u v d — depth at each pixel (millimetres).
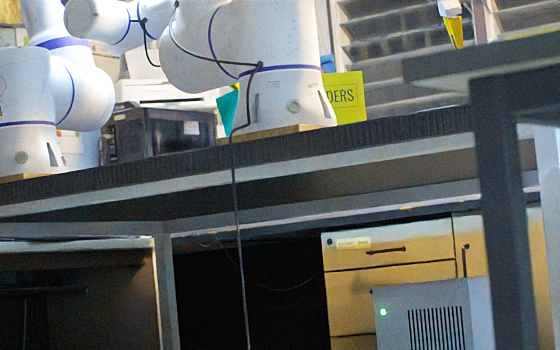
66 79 2944
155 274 4287
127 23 2890
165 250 4128
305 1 2465
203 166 2432
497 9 4534
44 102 2857
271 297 4879
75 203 2662
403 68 1280
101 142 5023
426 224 3788
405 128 2191
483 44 1232
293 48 2434
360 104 2975
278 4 2437
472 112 1281
